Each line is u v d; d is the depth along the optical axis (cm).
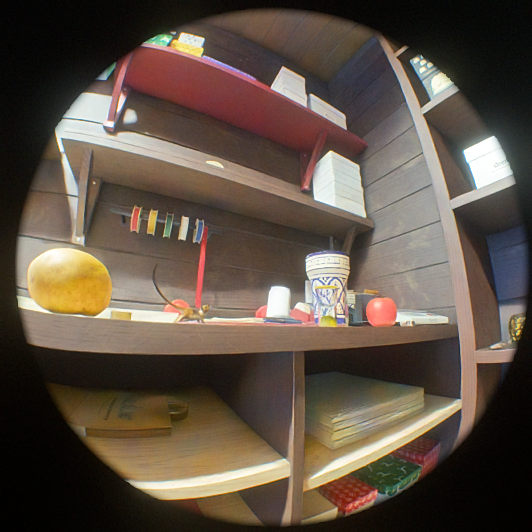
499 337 45.6
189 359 61.1
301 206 73.0
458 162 55.8
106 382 50.1
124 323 19.1
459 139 54.6
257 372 36.2
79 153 47.2
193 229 69.8
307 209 74.8
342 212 79.9
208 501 32.6
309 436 38.1
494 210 40.6
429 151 48.4
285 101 75.5
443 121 49.9
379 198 88.6
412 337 39.3
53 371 44.4
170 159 53.1
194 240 62.4
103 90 63.3
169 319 30.9
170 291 62.7
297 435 25.9
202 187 63.5
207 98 74.0
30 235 47.3
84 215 51.1
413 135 76.7
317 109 85.8
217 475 22.0
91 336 17.6
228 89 70.9
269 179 89.1
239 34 101.1
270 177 89.6
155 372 56.3
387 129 87.8
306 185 95.4
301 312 58.6
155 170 55.7
